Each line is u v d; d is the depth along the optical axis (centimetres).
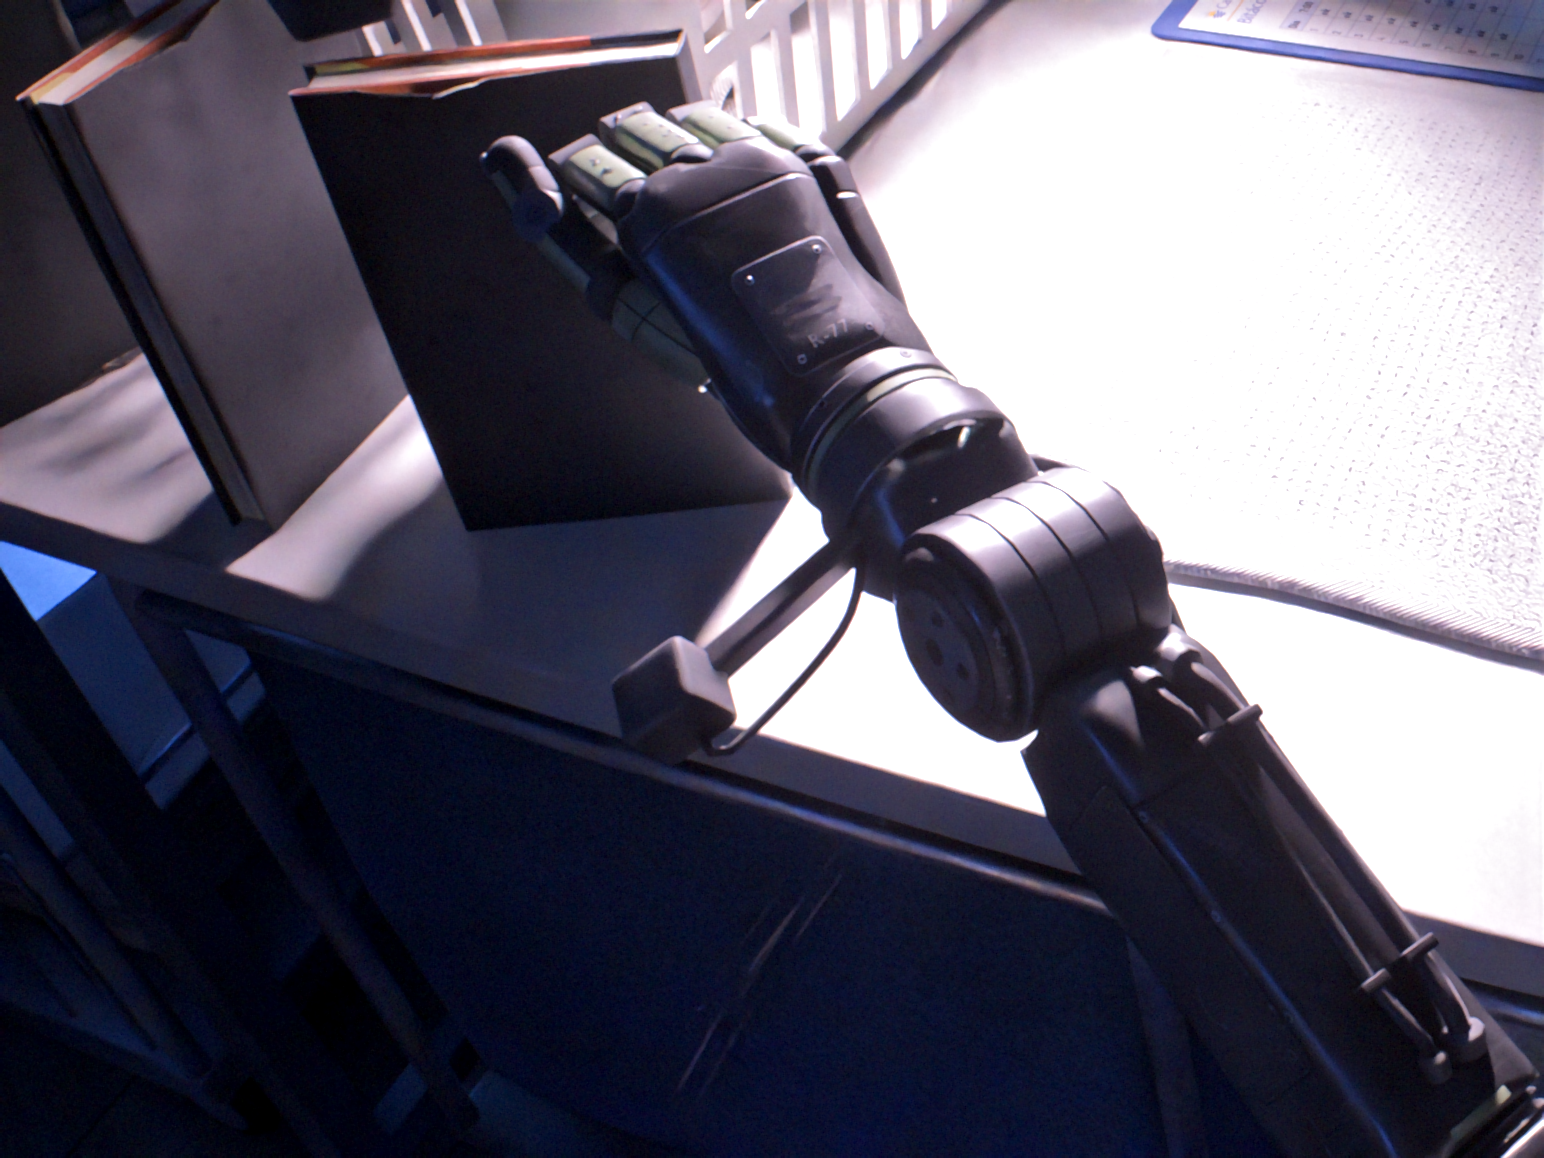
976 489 55.6
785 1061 114.5
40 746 100.0
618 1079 125.7
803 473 55.8
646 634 74.9
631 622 75.3
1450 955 67.0
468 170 68.2
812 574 53.5
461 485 77.3
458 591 76.2
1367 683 74.6
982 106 106.8
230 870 151.1
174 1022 133.3
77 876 138.7
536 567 77.5
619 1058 123.1
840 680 73.5
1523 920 66.2
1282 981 49.2
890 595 55.4
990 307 91.5
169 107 69.0
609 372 75.2
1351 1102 48.5
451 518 79.5
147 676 155.0
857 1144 119.8
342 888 151.3
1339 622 77.0
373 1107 153.2
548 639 74.4
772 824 97.7
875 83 103.8
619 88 67.7
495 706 96.0
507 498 78.2
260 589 76.1
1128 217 97.9
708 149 58.4
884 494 53.9
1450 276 94.8
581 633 74.7
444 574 76.9
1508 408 87.1
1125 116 105.3
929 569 52.0
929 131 104.7
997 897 95.5
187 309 71.6
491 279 71.3
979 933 98.2
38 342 82.9
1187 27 113.5
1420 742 72.4
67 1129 149.1
